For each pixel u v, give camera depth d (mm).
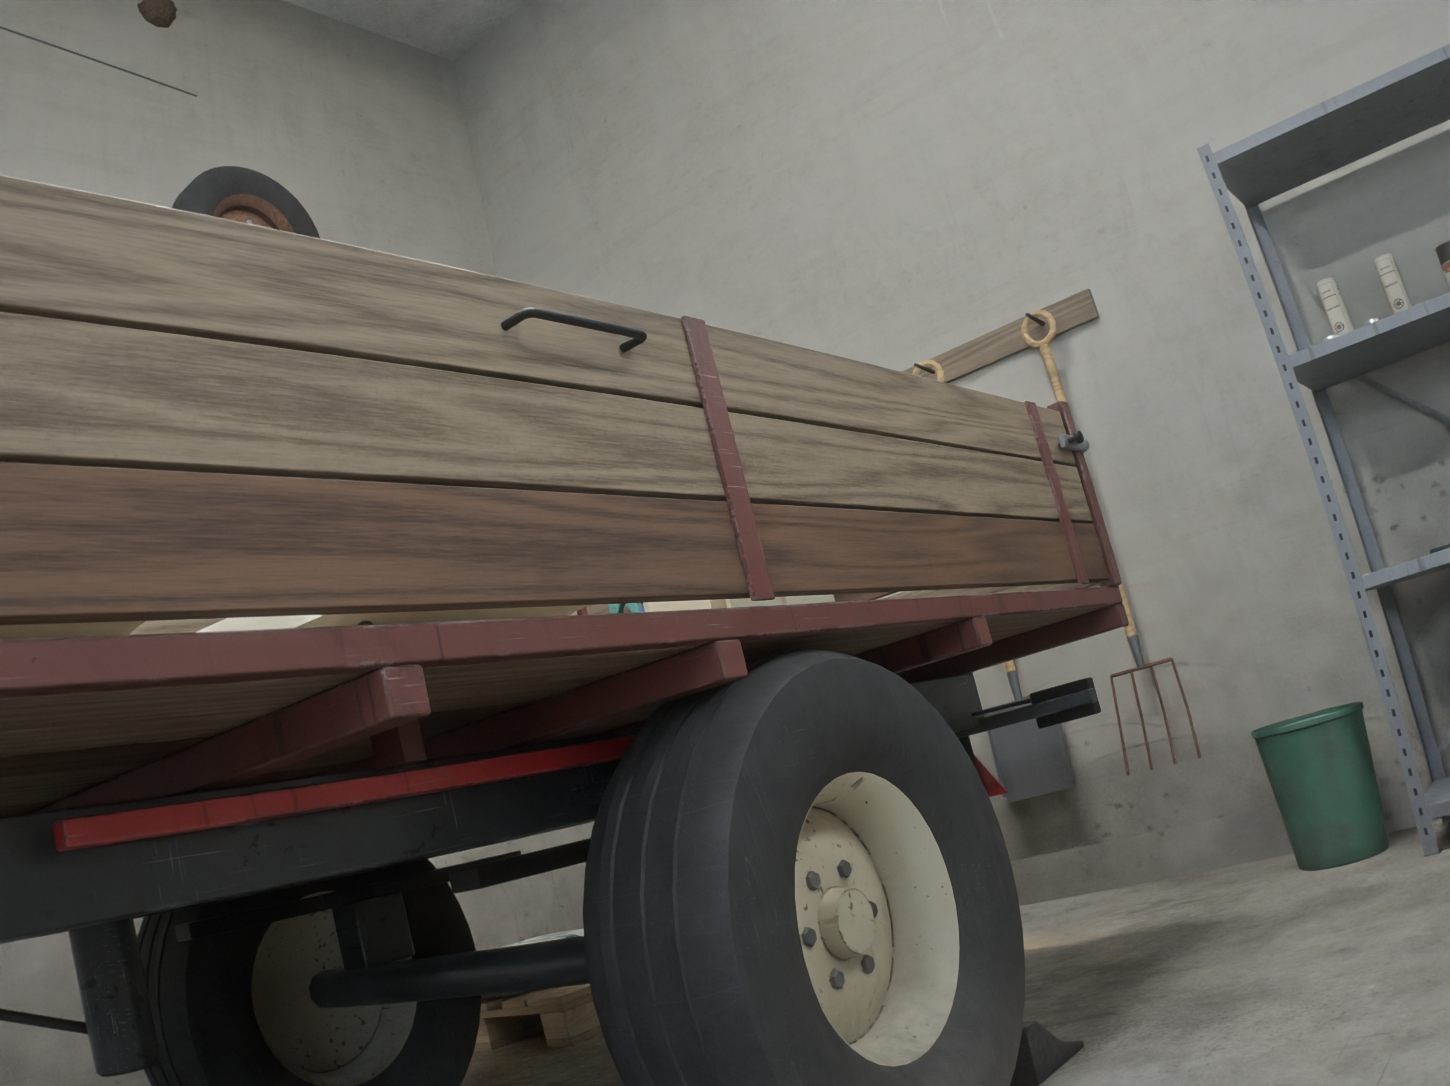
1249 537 3527
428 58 5632
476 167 5642
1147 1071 1832
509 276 5485
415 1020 2535
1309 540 3418
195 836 1287
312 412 1149
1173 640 3667
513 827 1637
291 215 4415
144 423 1005
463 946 2660
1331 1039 1701
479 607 1260
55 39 4062
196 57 4552
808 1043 1399
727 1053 1355
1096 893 3766
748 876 1420
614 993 1440
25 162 3848
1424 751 3151
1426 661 3207
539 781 1698
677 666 1558
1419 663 3219
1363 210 3315
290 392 1136
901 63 4265
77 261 996
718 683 1536
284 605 1062
